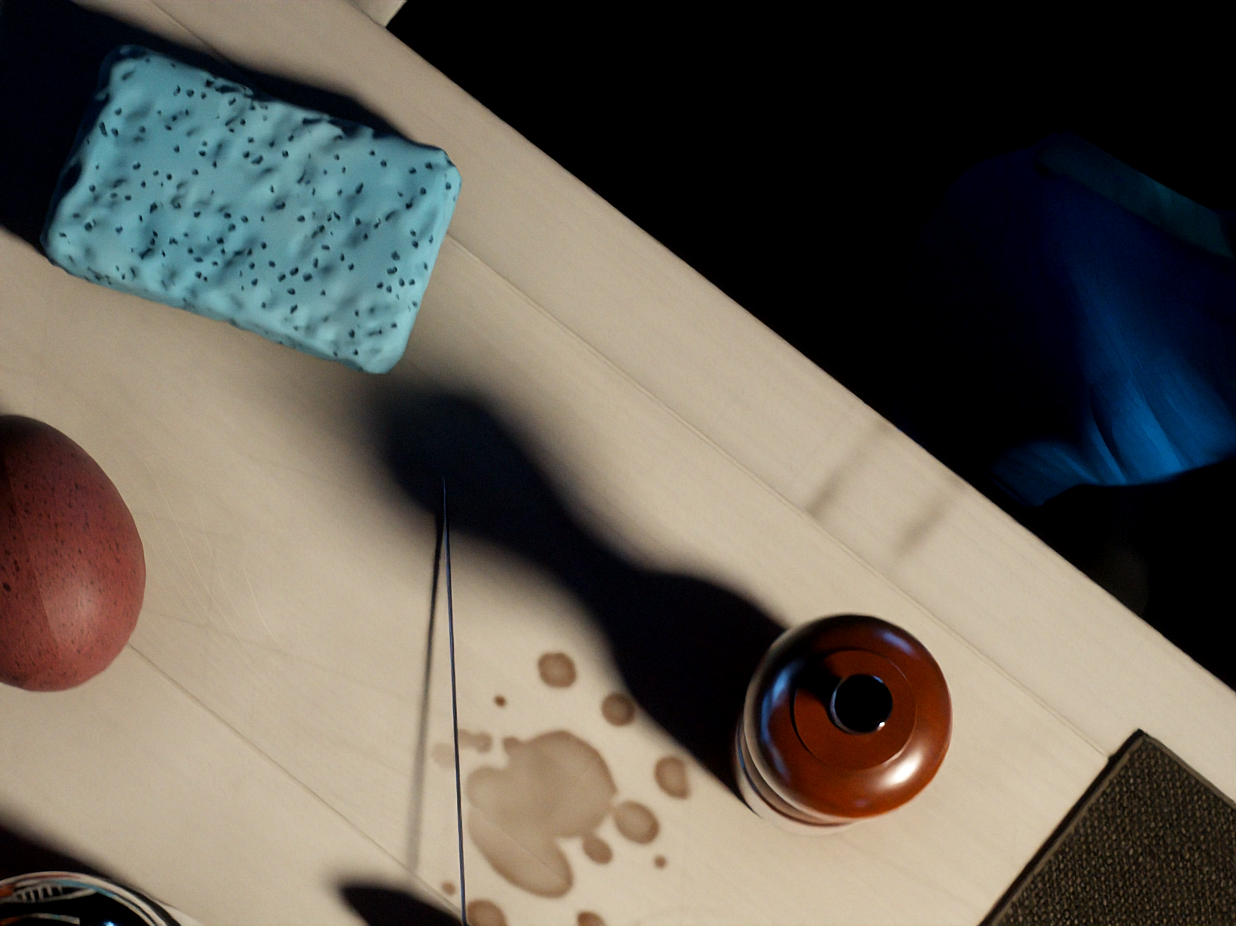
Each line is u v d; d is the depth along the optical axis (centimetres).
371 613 95.3
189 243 94.3
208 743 94.4
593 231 97.6
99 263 94.1
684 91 176.5
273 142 95.0
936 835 94.8
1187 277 93.6
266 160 94.9
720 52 177.0
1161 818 94.9
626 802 94.5
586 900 94.0
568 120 176.0
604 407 96.6
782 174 175.9
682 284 97.4
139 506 95.5
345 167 94.9
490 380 96.6
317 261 94.6
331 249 94.6
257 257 94.4
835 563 96.1
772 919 94.2
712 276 174.8
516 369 96.7
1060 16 178.2
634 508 96.1
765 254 175.1
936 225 108.3
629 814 94.5
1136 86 177.7
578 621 95.5
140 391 96.1
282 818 94.1
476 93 176.0
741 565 96.0
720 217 175.4
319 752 94.5
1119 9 178.4
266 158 94.9
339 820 94.2
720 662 95.4
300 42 98.2
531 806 94.5
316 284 94.3
